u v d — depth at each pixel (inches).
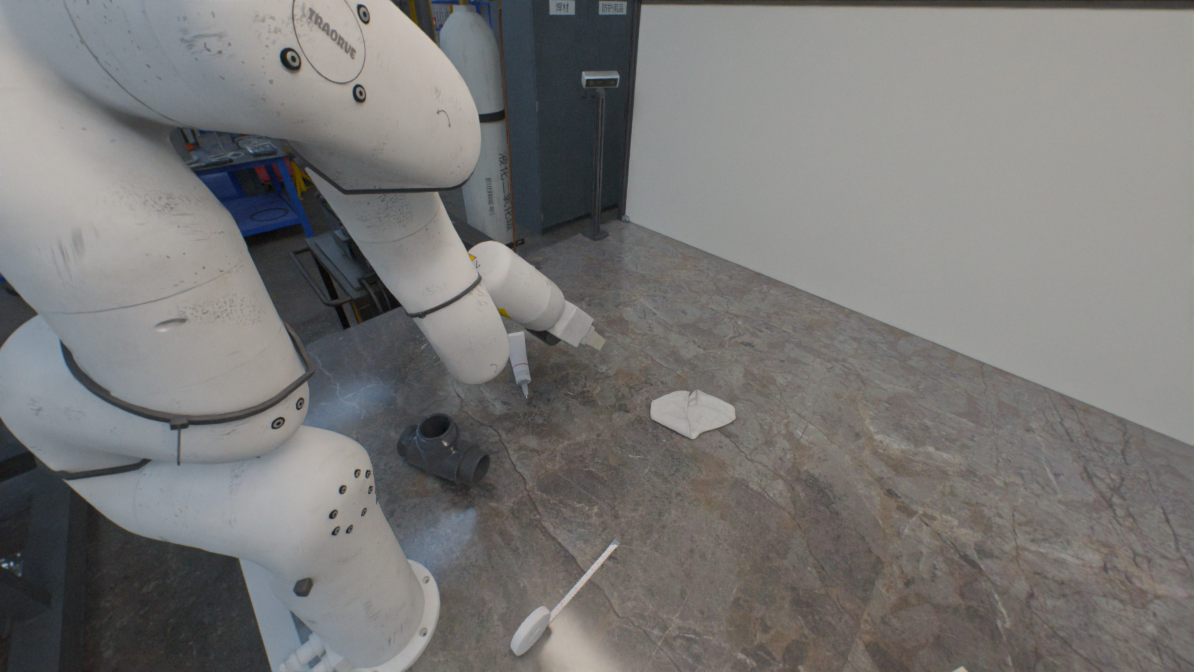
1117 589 20.43
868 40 30.61
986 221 30.01
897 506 23.73
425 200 13.92
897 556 21.56
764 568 21.03
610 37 113.96
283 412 10.26
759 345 34.94
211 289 8.19
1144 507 23.84
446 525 22.59
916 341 35.59
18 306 97.85
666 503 23.73
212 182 145.69
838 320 37.87
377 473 25.04
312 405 29.22
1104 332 28.05
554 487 24.44
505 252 18.88
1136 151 24.18
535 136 113.55
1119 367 28.21
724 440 27.23
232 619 48.74
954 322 33.85
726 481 24.87
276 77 6.40
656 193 49.97
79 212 6.69
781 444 27.02
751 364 33.07
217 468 11.36
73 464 10.47
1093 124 24.89
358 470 12.52
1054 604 19.89
